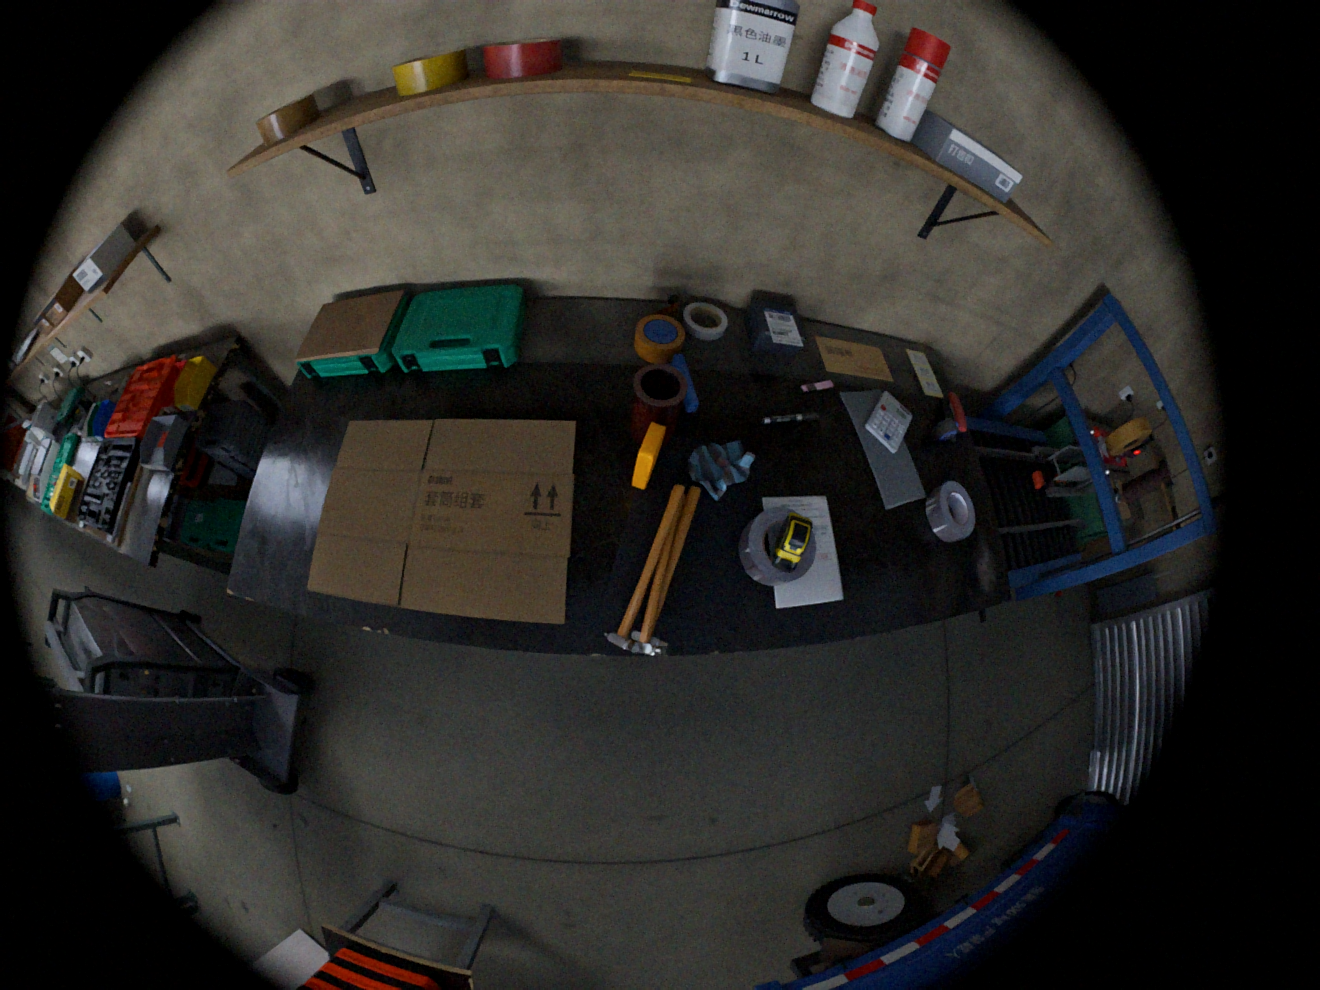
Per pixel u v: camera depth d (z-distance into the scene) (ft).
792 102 1.115
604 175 2.012
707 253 2.550
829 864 2.924
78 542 3.631
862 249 2.291
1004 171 0.978
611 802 3.464
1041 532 2.875
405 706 3.786
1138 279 1.198
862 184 1.808
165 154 0.924
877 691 3.996
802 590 2.065
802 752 3.705
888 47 0.919
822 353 2.860
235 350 2.845
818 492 2.337
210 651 3.117
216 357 2.722
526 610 1.956
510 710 3.893
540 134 1.734
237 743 2.555
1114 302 1.413
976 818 2.821
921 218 1.899
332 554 1.999
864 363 2.858
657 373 2.133
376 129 1.513
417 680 3.943
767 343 2.701
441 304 2.644
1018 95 0.743
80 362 2.041
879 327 3.007
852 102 1.056
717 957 2.318
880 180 1.740
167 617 3.018
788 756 3.692
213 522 3.419
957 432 2.499
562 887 2.899
